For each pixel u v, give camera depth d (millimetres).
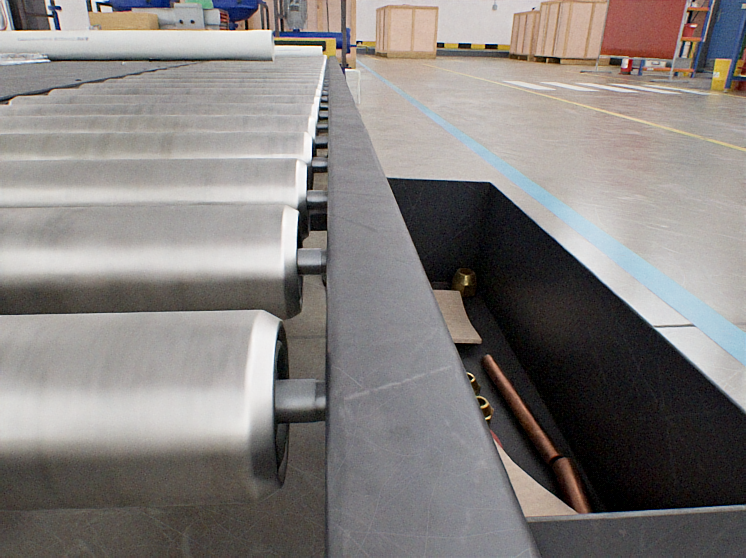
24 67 1491
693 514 160
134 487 133
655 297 762
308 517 399
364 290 188
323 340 636
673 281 814
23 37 1842
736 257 916
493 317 528
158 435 129
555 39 10888
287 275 234
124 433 128
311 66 1648
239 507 405
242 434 131
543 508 273
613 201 1231
